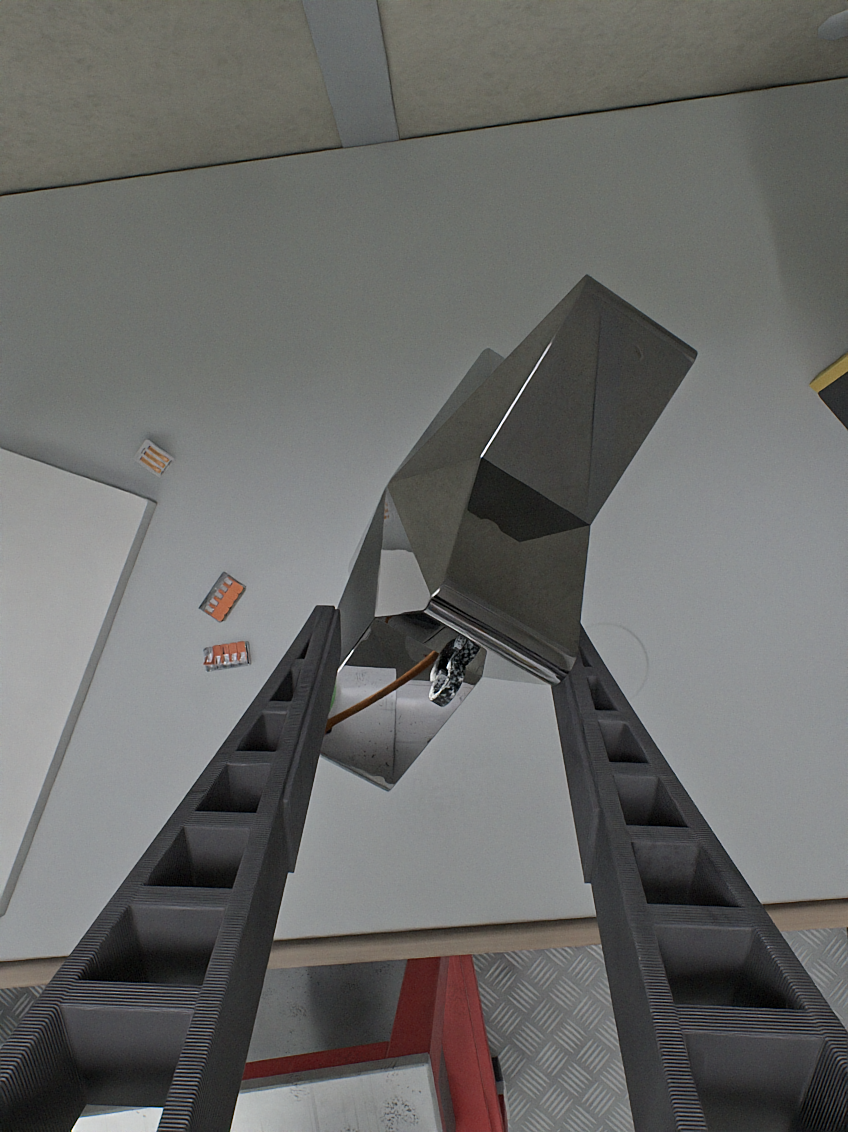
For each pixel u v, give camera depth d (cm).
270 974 97.3
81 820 56.8
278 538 57.2
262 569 57.1
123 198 59.9
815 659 53.9
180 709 56.8
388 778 18.7
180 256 59.2
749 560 54.7
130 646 57.4
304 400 57.8
